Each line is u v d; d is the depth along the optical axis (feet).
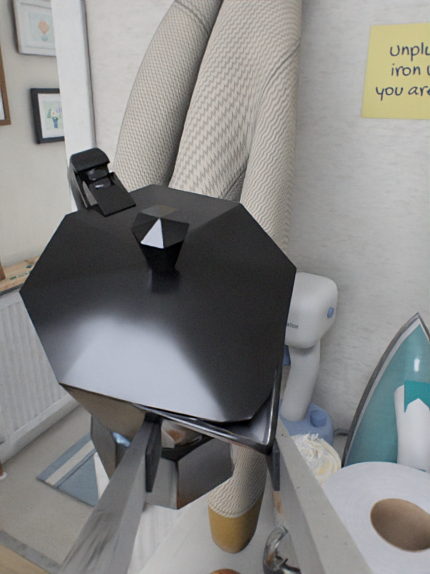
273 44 1.566
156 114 1.676
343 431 2.421
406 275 2.101
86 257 0.622
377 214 2.075
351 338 2.324
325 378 2.466
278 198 1.539
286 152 1.556
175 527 1.973
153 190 0.723
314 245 2.260
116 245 0.624
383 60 1.870
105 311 0.572
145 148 1.680
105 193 0.702
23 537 5.292
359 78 1.935
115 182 0.717
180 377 0.540
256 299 0.607
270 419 0.536
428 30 1.767
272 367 0.564
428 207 1.968
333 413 2.511
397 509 1.174
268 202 1.514
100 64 2.498
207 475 0.962
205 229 0.655
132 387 0.537
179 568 1.800
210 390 0.537
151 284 0.580
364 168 2.039
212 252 0.627
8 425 5.997
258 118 1.540
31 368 6.158
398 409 1.555
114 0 2.341
